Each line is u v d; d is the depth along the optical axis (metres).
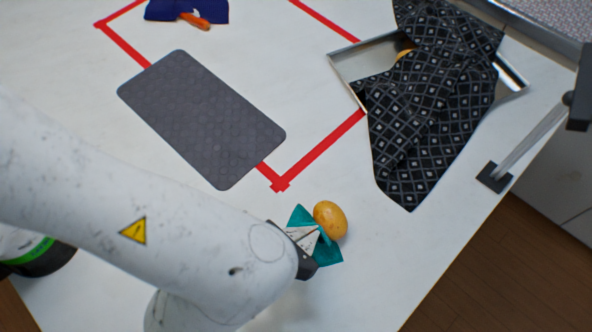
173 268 0.338
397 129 0.870
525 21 1.127
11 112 0.302
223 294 0.357
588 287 1.526
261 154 0.883
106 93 0.978
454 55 0.919
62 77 1.006
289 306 0.723
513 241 1.619
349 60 1.028
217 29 1.091
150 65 1.020
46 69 1.020
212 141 0.902
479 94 0.907
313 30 1.087
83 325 0.709
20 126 0.301
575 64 1.117
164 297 0.426
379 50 1.046
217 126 0.922
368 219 0.808
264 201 0.829
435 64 0.929
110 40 1.071
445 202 0.826
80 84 0.994
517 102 0.957
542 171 1.451
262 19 1.110
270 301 0.378
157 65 1.020
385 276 0.750
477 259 1.583
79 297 0.733
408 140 0.856
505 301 1.501
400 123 0.872
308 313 0.717
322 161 0.877
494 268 1.564
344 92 0.976
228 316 0.379
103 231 0.321
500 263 1.574
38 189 0.301
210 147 0.893
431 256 0.768
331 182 0.851
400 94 0.898
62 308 0.724
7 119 0.297
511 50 1.044
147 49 1.054
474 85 0.896
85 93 0.979
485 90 0.907
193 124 0.926
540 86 0.982
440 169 0.860
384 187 0.836
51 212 0.309
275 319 0.712
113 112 0.949
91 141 0.907
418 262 0.763
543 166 1.433
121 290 0.739
